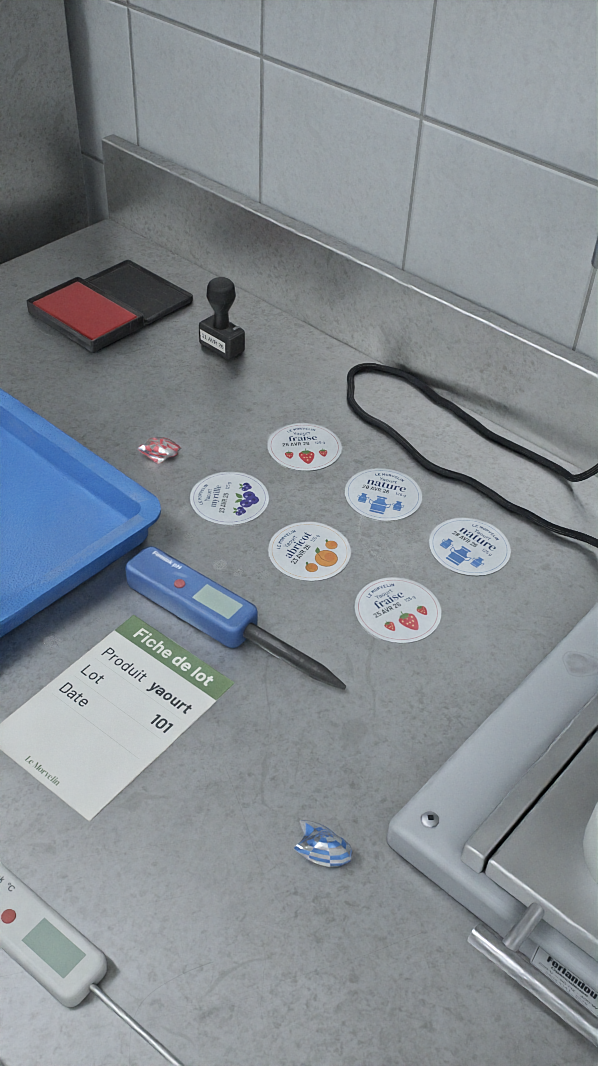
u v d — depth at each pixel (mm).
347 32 940
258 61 1030
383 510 908
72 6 1177
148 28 1112
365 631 809
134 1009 597
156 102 1164
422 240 1005
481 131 898
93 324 1076
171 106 1150
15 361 1048
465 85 886
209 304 1138
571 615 830
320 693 764
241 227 1113
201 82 1099
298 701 758
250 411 1004
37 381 1025
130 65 1162
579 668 753
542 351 925
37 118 1183
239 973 614
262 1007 601
